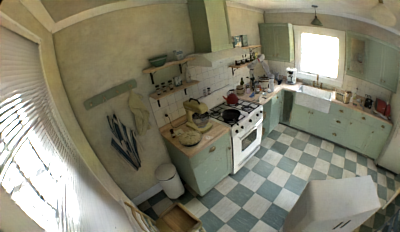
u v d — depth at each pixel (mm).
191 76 1935
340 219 547
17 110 180
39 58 383
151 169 1918
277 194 1712
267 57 2859
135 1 1099
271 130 2801
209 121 1931
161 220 1248
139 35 1319
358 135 1584
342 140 1904
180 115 1999
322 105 2061
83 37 924
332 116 1972
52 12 434
